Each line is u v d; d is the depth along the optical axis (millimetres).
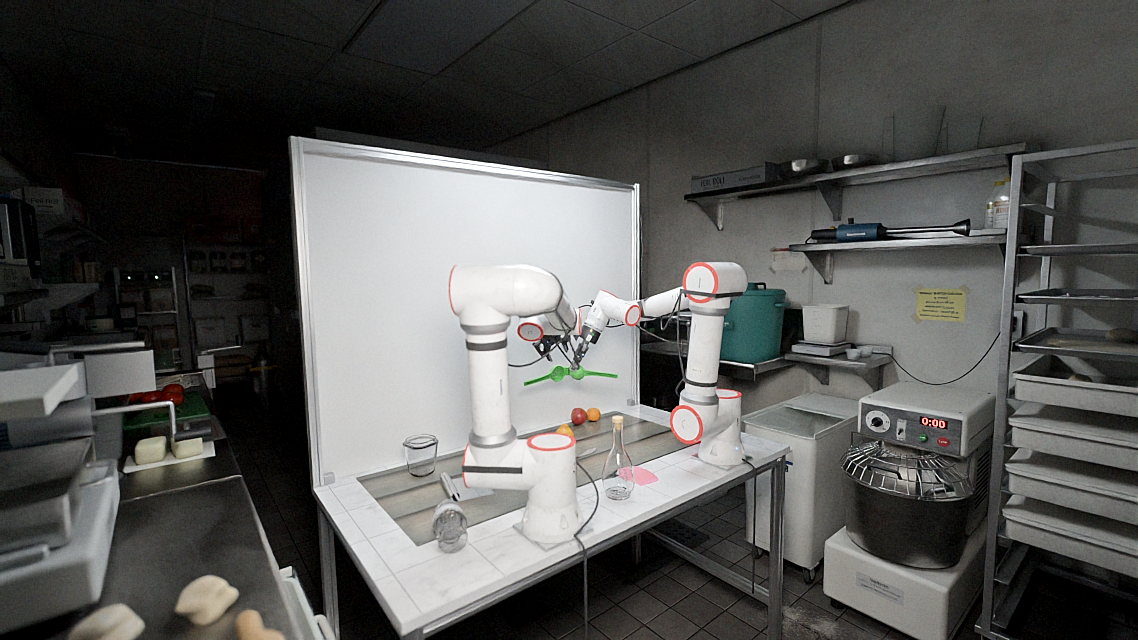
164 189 5940
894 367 2504
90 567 711
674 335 3553
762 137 2959
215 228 5938
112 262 5694
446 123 4527
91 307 5609
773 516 1766
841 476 2282
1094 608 2008
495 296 1055
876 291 2543
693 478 1484
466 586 991
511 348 1881
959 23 2212
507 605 2114
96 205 5582
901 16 2378
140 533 957
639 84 3636
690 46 3025
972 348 2256
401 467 1596
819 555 2201
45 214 2654
